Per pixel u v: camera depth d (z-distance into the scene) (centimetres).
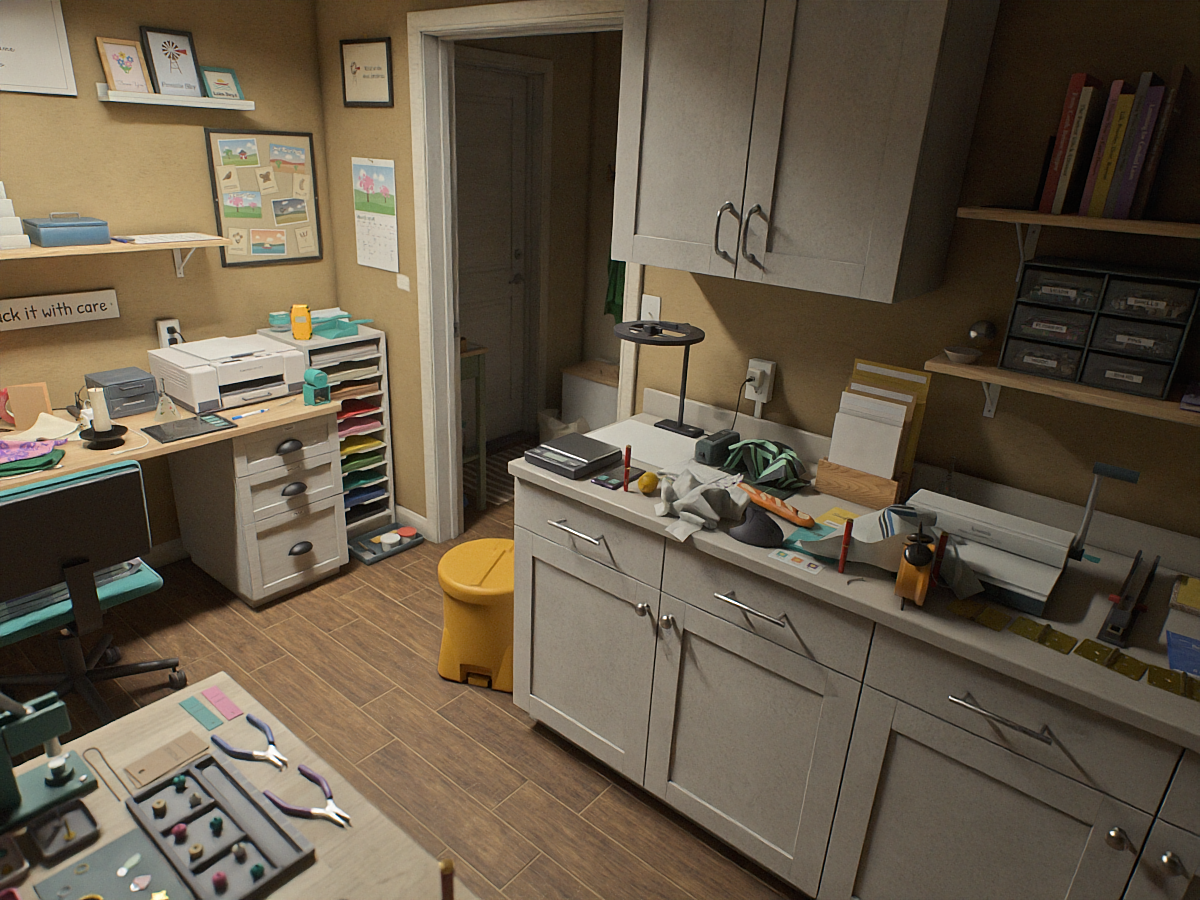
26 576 195.6
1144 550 169.0
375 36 289.7
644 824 209.6
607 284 469.8
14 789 94.8
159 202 284.0
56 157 256.5
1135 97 137.1
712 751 189.6
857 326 200.8
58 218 257.0
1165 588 159.1
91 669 238.9
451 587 245.1
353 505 344.7
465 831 204.8
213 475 282.9
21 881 87.5
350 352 321.3
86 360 279.6
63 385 276.1
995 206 161.8
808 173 167.3
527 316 460.0
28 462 227.2
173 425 261.1
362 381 337.0
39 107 249.5
